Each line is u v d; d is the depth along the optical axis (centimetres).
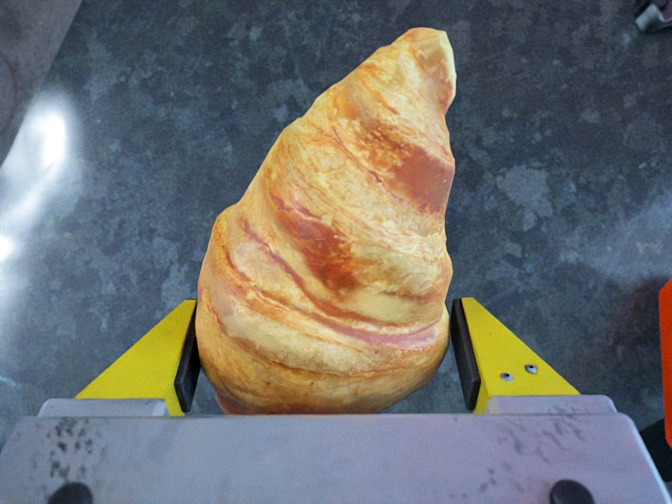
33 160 46.4
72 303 44.3
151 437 9.1
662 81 46.5
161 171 46.0
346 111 11.2
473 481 8.4
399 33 47.7
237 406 14.5
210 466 8.7
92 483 8.5
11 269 44.8
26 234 45.3
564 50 47.2
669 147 45.5
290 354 12.0
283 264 12.2
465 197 45.1
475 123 46.2
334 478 8.5
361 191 11.2
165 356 13.2
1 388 43.2
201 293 13.2
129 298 44.2
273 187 11.8
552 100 46.4
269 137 46.3
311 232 11.3
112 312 44.1
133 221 45.3
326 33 47.9
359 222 11.3
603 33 47.4
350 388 12.5
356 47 47.6
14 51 148.3
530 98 46.5
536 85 46.7
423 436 9.1
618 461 8.7
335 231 11.2
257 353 12.2
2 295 44.5
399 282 12.0
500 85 46.7
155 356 13.2
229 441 9.0
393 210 11.5
